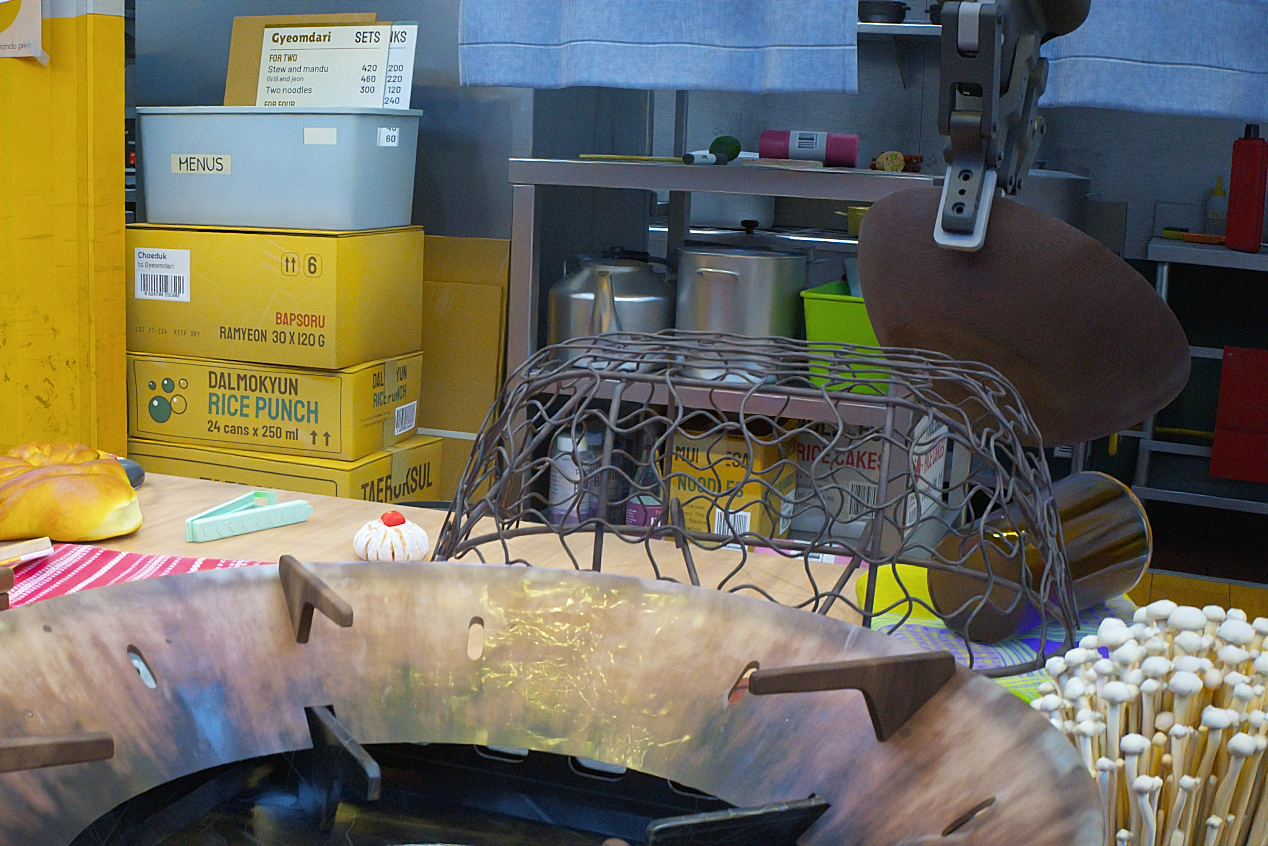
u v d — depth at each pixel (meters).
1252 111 1.809
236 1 2.942
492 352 2.814
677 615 0.456
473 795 0.473
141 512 1.185
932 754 0.374
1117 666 0.451
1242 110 1.801
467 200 2.812
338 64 2.618
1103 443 4.580
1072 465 4.109
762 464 2.599
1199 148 4.257
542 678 0.458
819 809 0.389
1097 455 4.596
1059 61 1.902
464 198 2.814
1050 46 1.914
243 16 2.942
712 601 0.454
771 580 1.022
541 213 2.585
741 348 0.694
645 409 0.742
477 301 2.814
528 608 0.471
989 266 0.703
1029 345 0.706
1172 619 0.454
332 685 0.458
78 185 2.491
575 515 2.705
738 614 0.448
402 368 2.610
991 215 0.700
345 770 0.427
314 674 0.459
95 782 0.406
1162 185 4.332
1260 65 1.797
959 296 0.717
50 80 2.480
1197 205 4.279
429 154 2.827
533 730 0.449
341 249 2.405
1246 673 0.440
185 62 3.023
